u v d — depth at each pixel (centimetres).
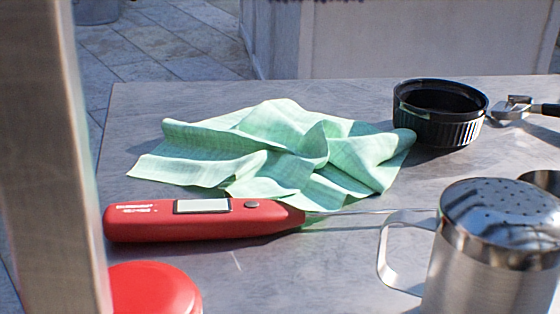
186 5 417.1
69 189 17.4
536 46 208.3
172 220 40.8
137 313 27.1
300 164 49.1
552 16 201.7
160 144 54.0
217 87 66.8
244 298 37.4
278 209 42.9
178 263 39.9
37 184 17.1
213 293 37.6
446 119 54.3
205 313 36.0
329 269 40.3
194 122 58.7
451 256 31.1
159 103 62.2
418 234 44.4
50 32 15.1
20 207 17.4
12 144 16.4
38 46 15.2
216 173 49.0
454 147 57.0
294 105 61.6
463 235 29.8
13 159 16.6
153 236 40.8
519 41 206.1
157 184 48.4
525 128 61.8
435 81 61.7
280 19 230.0
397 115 57.7
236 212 41.9
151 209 41.6
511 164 54.8
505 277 29.6
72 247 18.4
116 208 41.6
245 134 51.9
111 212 41.1
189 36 357.8
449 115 54.1
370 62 199.4
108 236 40.5
